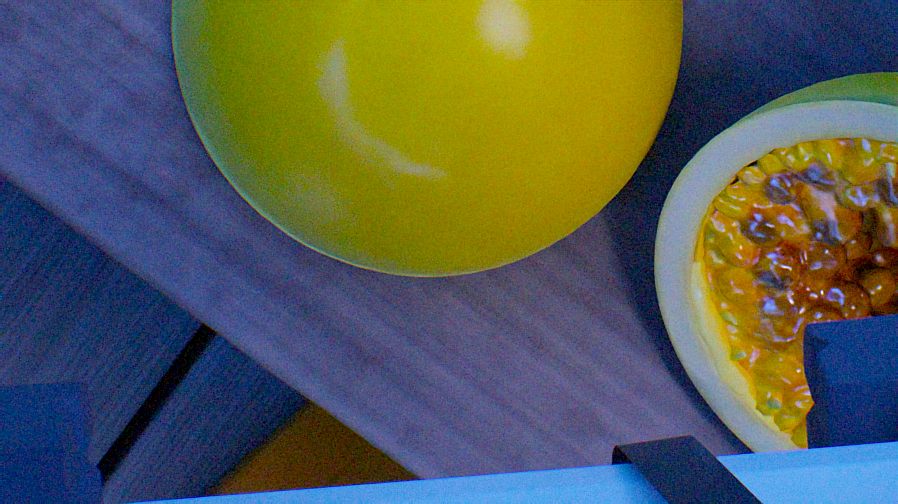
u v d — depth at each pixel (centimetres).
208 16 37.6
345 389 39.9
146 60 38.6
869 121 37.0
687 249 39.6
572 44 36.8
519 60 36.4
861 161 37.5
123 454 101.3
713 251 39.8
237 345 39.4
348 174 37.0
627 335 41.2
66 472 23.6
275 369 39.6
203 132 38.7
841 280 40.1
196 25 37.9
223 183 39.1
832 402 23.9
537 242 39.1
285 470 101.6
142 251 38.8
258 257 39.3
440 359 40.3
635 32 37.7
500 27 36.2
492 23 36.2
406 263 38.8
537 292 40.7
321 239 38.7
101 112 38.5
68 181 38.4
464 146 36.6
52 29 38.2
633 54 37.7
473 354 40.5
